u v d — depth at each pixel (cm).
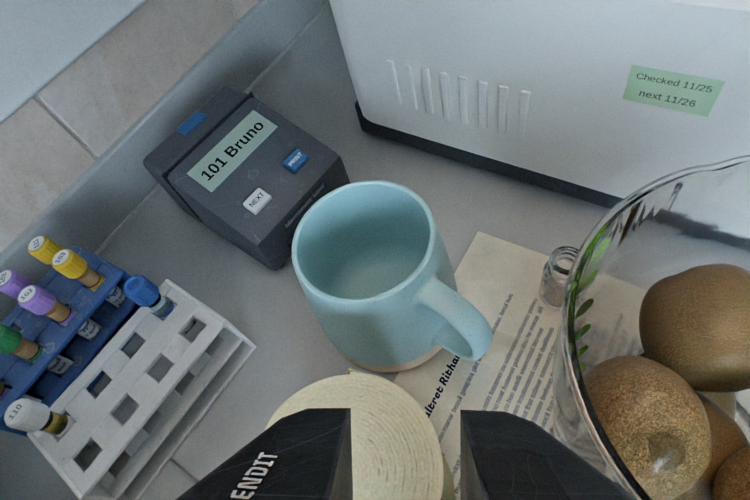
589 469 8.4
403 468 18.7
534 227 34.9
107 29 34.6
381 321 25.2
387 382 20.8
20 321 34.4
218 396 33.1
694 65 22.2
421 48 30.7
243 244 36.2
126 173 43.1
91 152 40.9
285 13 52.4
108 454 27.3
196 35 45.1
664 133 25.8
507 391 29.1
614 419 14.9
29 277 39.0
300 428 10.1
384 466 18.8
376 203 30.0
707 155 25.4
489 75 29.4
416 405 20.0
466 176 38.8
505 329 31.2
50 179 38.5
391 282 34.2
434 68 31.5
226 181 35.7
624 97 25.4
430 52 30.6
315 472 8.4
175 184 35.7
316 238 29.8
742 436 17.4
